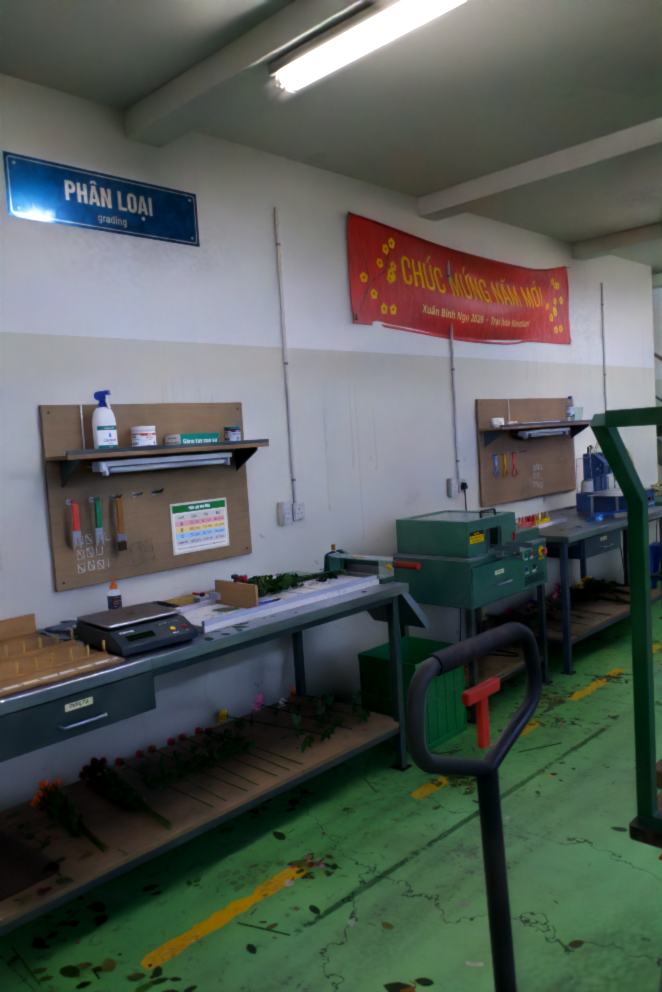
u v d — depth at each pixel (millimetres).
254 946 2321
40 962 2313
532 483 5743
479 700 1160
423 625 3664
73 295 3112
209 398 3608
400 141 3821
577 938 2268
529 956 2204
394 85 3202
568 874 2592
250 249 3782
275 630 2862
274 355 3901
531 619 5159
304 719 3582
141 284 3340
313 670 4120
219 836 2990
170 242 3446
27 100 2969
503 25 2779
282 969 2215
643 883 2515
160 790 2934
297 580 3347
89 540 3145
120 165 3262
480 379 5269
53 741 2246
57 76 2945
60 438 3051
